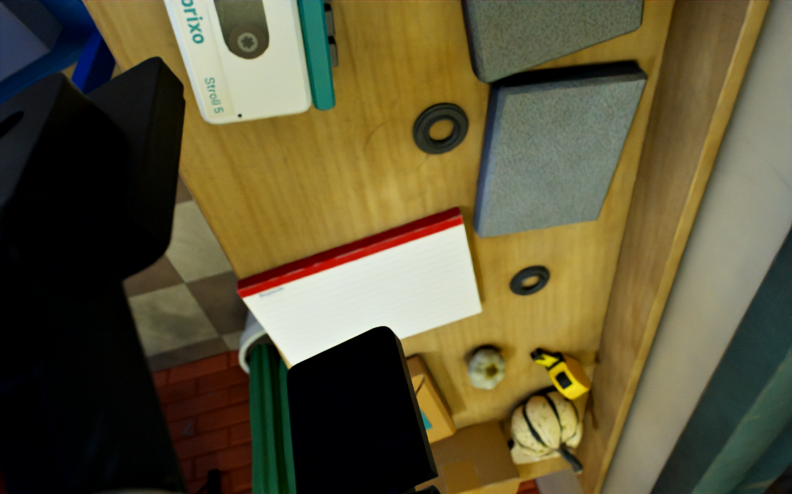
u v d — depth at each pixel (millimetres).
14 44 841
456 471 749
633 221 535
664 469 641
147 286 1679
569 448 759
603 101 411
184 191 1472
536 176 449
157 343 1871
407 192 459
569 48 373
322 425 128
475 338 638
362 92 386
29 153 57
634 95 413
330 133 403
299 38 318
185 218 1534
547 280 581
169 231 62
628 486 797
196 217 1540
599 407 776
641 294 559
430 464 115
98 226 53
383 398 126
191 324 1843
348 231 475
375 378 130
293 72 330
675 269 504
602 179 469
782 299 378
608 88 404
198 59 311
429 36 368
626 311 605
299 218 453
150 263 60
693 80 393
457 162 449
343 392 132
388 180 446
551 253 559
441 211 484
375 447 119
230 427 1772
